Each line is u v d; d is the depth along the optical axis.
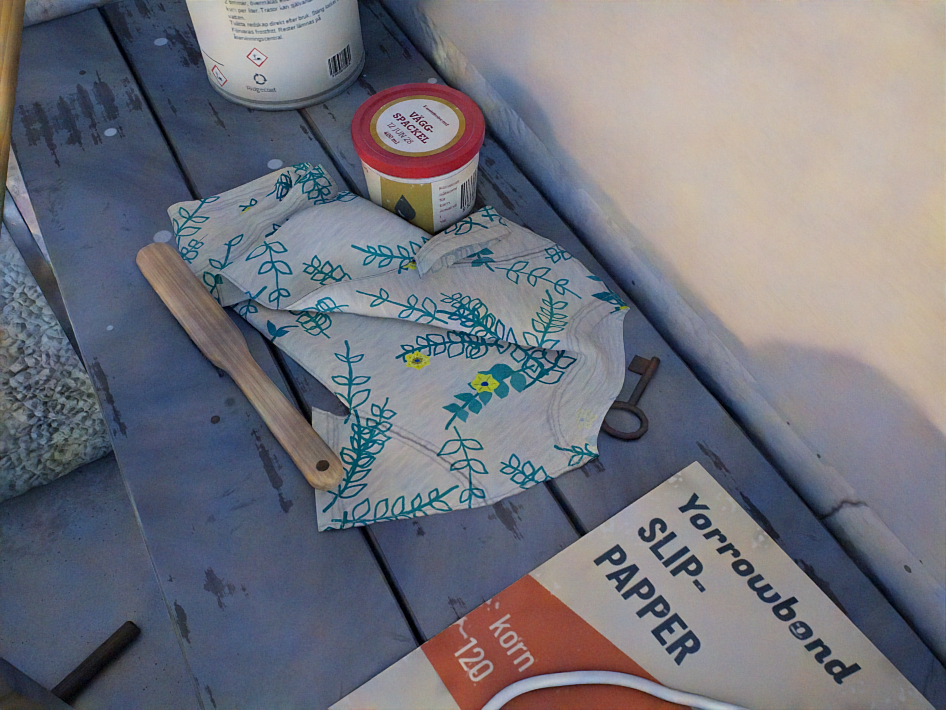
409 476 0.586
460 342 0.654
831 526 0.577
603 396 0.622
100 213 0.743
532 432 0.606
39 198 0.755
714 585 0.537
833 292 0.479
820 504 0.579
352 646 0.520
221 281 0.670
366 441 0.603
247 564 0.552
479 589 0.541
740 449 0.599
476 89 0.811
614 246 0.694
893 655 0.515
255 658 0.517
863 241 0.444
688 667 0.507
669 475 0.588
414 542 0.560
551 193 0.757
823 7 0.407
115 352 0.654
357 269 0.692
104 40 0.895
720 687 0.501
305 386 0.634
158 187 0.762
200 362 0.648
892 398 0.471
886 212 0.423
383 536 0.563
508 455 0.595
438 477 0.586
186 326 0.625
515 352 0.648
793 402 0.554
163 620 1.307
